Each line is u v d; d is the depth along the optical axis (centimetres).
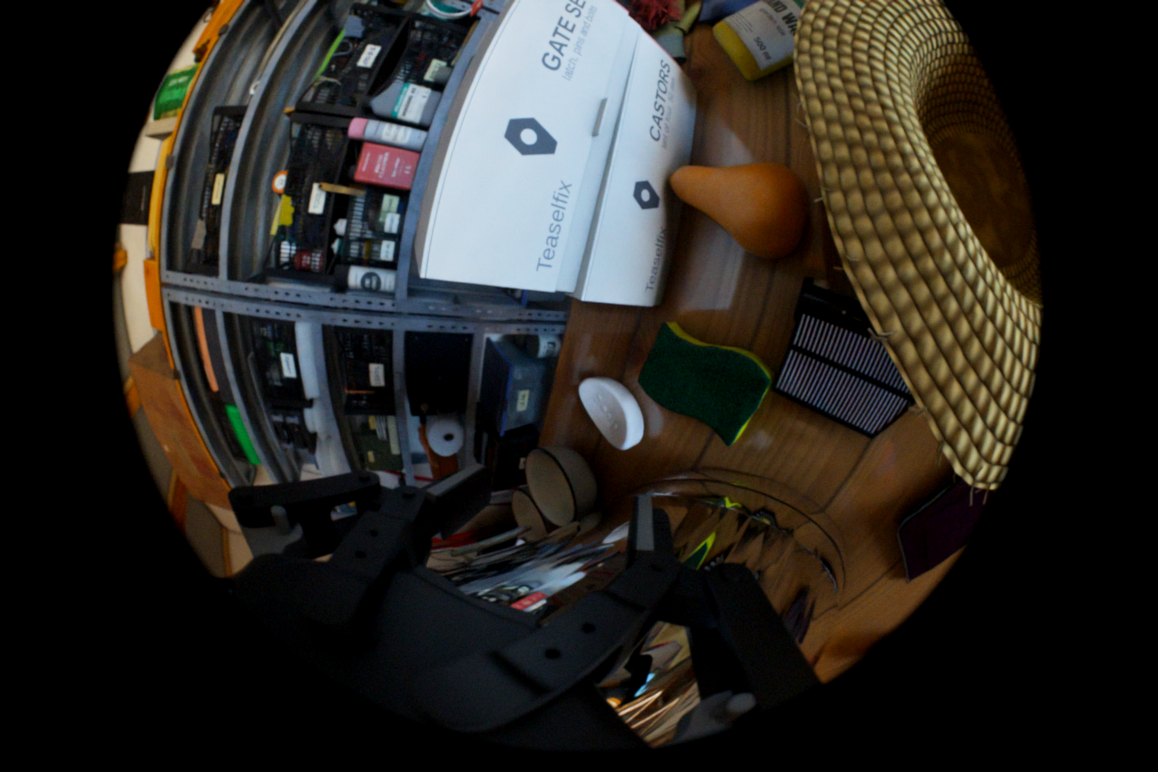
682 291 23.9
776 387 14.9
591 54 14.0
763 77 16.3
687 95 21.1
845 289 12.4
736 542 8.9
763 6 9.4
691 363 19.8
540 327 95.8
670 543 5.4
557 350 105.2
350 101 45.1
